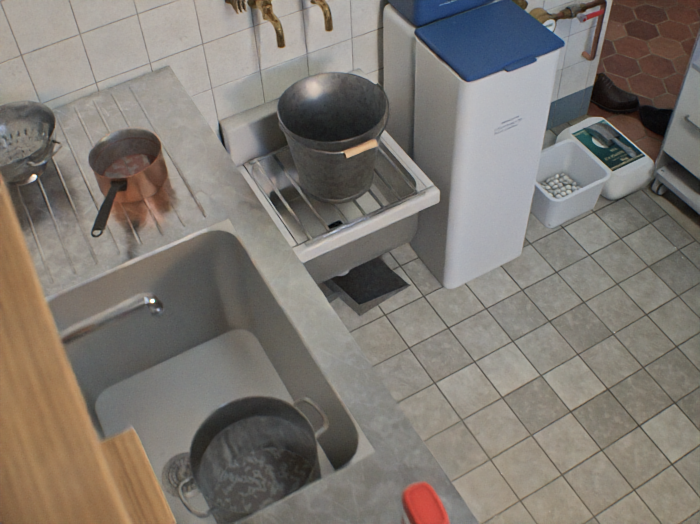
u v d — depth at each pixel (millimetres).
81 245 1619
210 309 1818
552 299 2585
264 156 2312
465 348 2475
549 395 2357
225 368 1840
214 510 1399
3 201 493
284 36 1961
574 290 2606
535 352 2456
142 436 1731
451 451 2252
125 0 1825
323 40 2227
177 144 1808
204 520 1604
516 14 2108
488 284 2633
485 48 2008
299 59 2231
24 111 1774
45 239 1633
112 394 1799
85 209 1685
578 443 2252
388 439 1321
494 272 2664
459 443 2267
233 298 1819
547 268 2668
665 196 2870
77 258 1596
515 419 2310
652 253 2697
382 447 1312
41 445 382
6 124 1779
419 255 2702
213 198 1692
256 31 2087
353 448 1436
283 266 1566
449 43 2026
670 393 2343
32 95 1868
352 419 1350
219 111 2213
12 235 473
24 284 448
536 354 2452
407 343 2493
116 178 1625
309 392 1598
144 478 774
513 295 2600
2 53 1751
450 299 2598
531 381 2392
